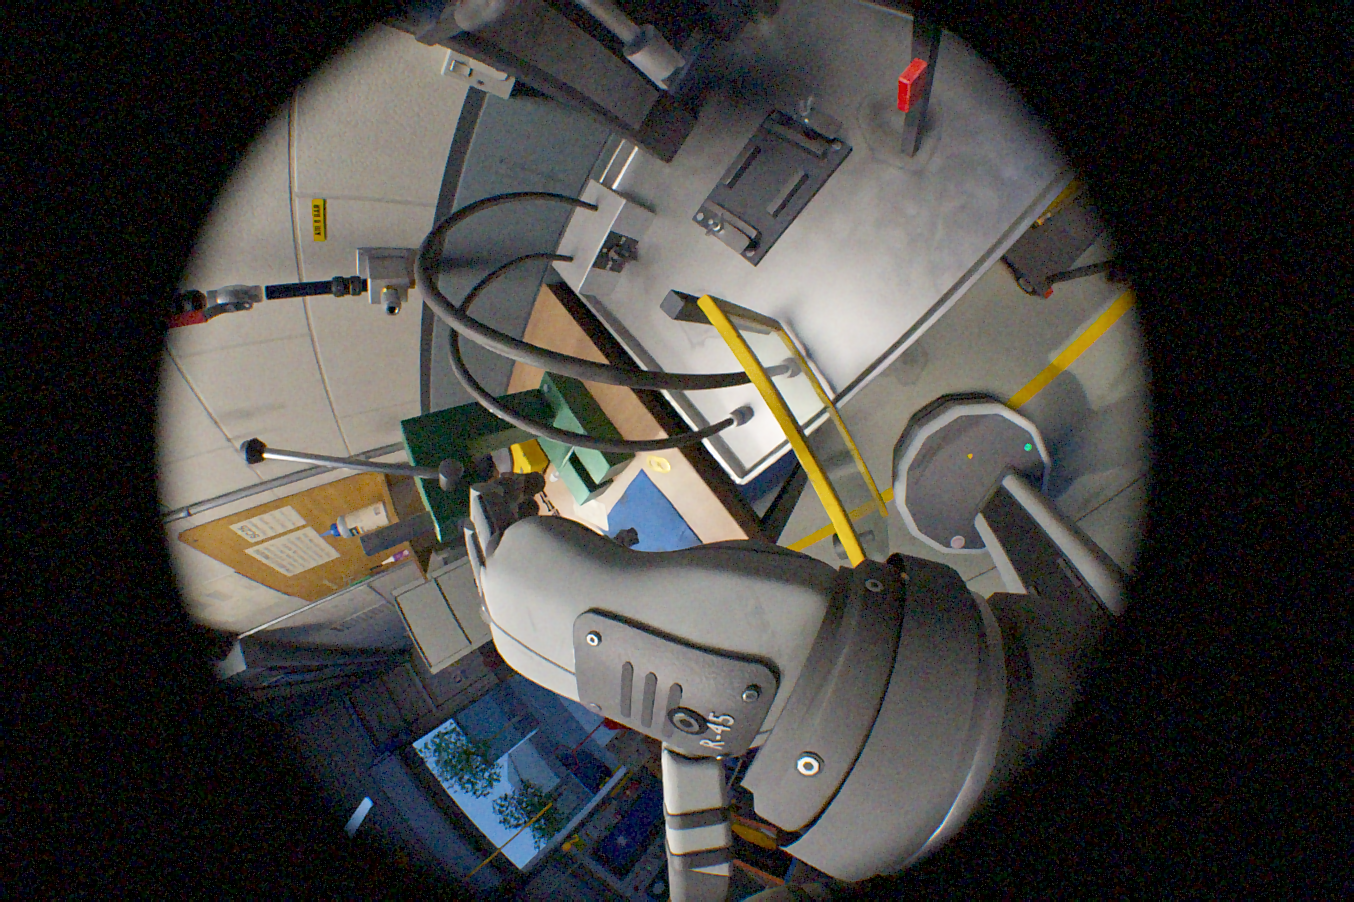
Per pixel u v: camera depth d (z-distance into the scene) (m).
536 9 0.114
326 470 0.462
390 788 1.723
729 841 0.136
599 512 0.635
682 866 0.118
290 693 1.276
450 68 0.153
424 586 1.398
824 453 1.122
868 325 0.291
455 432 0.396
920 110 0.126
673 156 0.365
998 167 0.137
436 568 1.490
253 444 0.171
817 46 0.184
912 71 0.090
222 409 0.217
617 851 2.615
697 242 0.395
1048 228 0.340
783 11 0.176
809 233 0.299
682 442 0.299
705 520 0.461
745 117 0.282
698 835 0.141
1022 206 0.136
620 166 0.419
